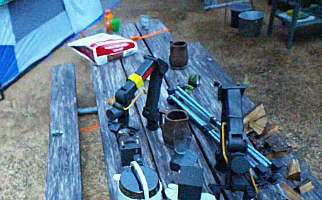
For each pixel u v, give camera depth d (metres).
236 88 1.215
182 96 1.797
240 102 1.194
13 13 4.346
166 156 1.583
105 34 2.954
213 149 1.531
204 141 1.591
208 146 1.556
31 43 4.593
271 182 1.285
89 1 5.360
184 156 1.479
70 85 3.041
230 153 1.156
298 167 1.591
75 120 2.576
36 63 4.646
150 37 2.714
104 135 1.844
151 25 2.911
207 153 1.522
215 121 1.538
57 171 2.167
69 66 3.366
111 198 1.472
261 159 1.299
